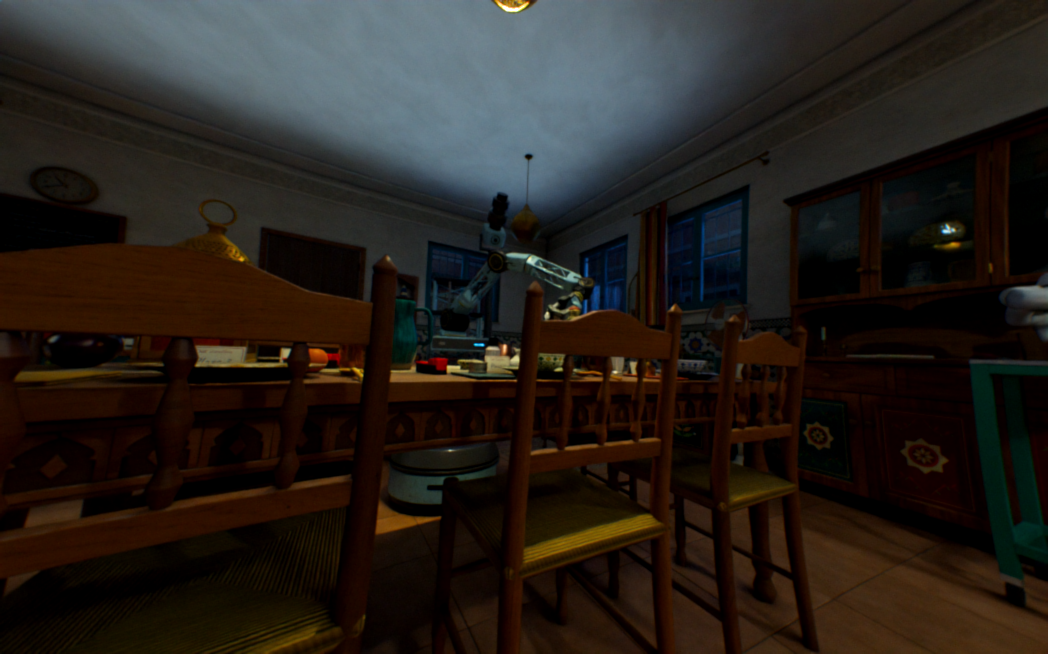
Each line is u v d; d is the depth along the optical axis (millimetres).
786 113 3043
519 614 594
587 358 1041
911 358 1992
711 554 1506
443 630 891
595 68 2662
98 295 368
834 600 1311
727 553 906
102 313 370
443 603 894
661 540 776
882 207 2485
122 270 374
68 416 435
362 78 2875
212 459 531
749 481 1075
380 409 480
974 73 2290
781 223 2971
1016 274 2078
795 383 1124
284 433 439
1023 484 1678
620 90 2855
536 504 821
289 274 4137
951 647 1180
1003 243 1921
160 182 3690
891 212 2254
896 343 2379
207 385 488
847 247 2604
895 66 2553
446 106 3092
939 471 1922
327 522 715
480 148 3642
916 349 2312
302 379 448
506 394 716
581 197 4604
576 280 1565
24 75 3309
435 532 1553
